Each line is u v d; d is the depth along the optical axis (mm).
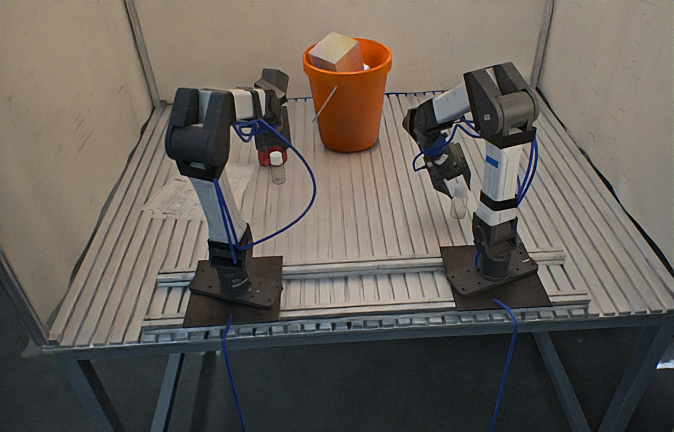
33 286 1140
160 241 1381
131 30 1794
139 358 2202
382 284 1240
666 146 1250
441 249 1273
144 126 3694
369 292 1221
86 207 1390
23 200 1105
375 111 1617
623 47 1401
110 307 1212
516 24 1867
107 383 2115
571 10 1685
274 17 1807
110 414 1337
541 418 1948
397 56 1915
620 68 1419
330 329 1150
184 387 2089
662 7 1247
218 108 918
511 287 1173
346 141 1651
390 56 1563
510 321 1164
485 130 1004
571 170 1584
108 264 1338
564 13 1742
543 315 1158
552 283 1229
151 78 1888
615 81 1446
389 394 2037
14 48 1112
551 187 1512
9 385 2124
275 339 1175
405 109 1895
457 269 1220
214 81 1934
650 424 1922
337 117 1595
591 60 1574
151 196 1533
